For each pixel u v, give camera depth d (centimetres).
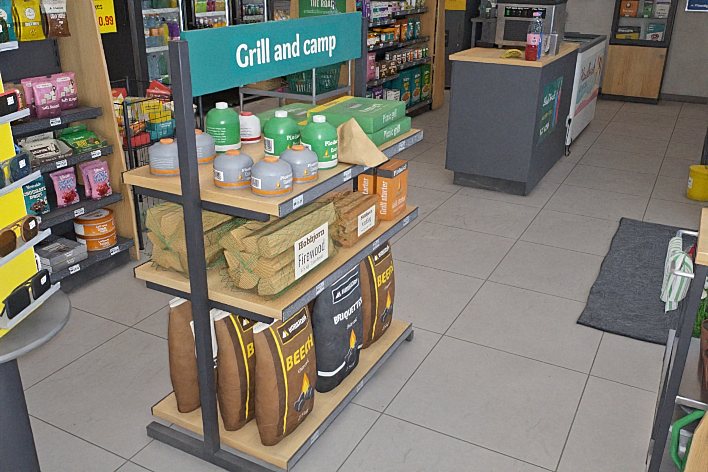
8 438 131.3
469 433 220.6
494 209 423.8
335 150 191.6
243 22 708.2
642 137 610.2
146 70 575.3
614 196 451.5
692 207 433.2
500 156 447.4
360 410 231.1
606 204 436.0
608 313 297.2
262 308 177.4
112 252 322.5
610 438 219.4
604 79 768.5
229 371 197.4
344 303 219.5
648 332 281.8
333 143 190.0
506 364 259.2
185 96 161.8
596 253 361.1
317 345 219.0
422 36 678.2
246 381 200.5
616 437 219.9
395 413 229.9
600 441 217.9
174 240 190.6
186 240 177.3
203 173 186.2
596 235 385.3
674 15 749.4
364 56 241.5
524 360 262.0
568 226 398.0
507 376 251.6
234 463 200.1
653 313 298.1
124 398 235.3
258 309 178.3
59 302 132.2
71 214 302.0
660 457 171.3
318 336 217.6
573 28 805.0
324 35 215.3
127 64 570.3
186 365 206.6
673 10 712.7
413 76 645.5
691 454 159.9
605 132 626.4
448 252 359.3
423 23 675.8
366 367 240.0
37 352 261.9
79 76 315.6
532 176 454.8
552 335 280.1
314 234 187.6
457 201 437.0
